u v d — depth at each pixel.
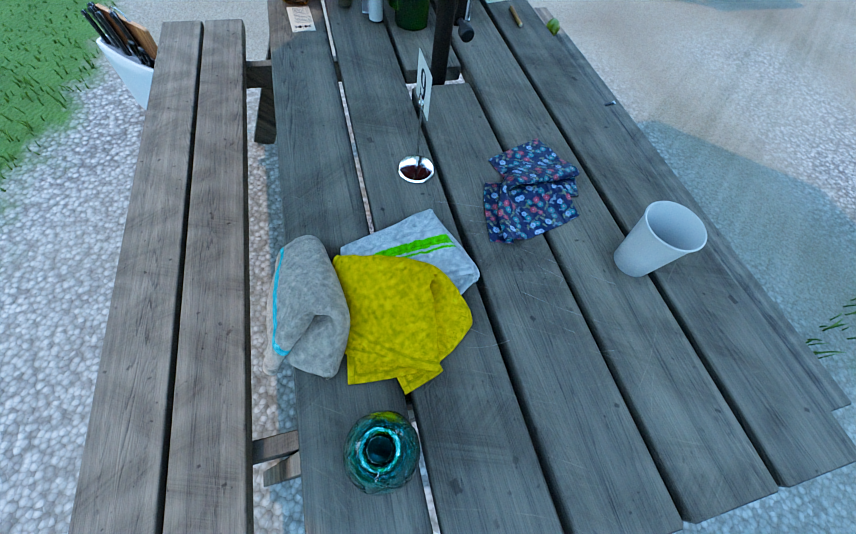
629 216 0.656
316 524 0.392
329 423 0.443
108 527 0.603
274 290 0.507
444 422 0.455
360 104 0.746
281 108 0.719
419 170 0.654
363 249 0.531
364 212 0.612
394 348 0.463
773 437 0.481
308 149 0.670
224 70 1.224
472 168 0.682
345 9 0.927
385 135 0.707
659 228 0.571
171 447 0.668
